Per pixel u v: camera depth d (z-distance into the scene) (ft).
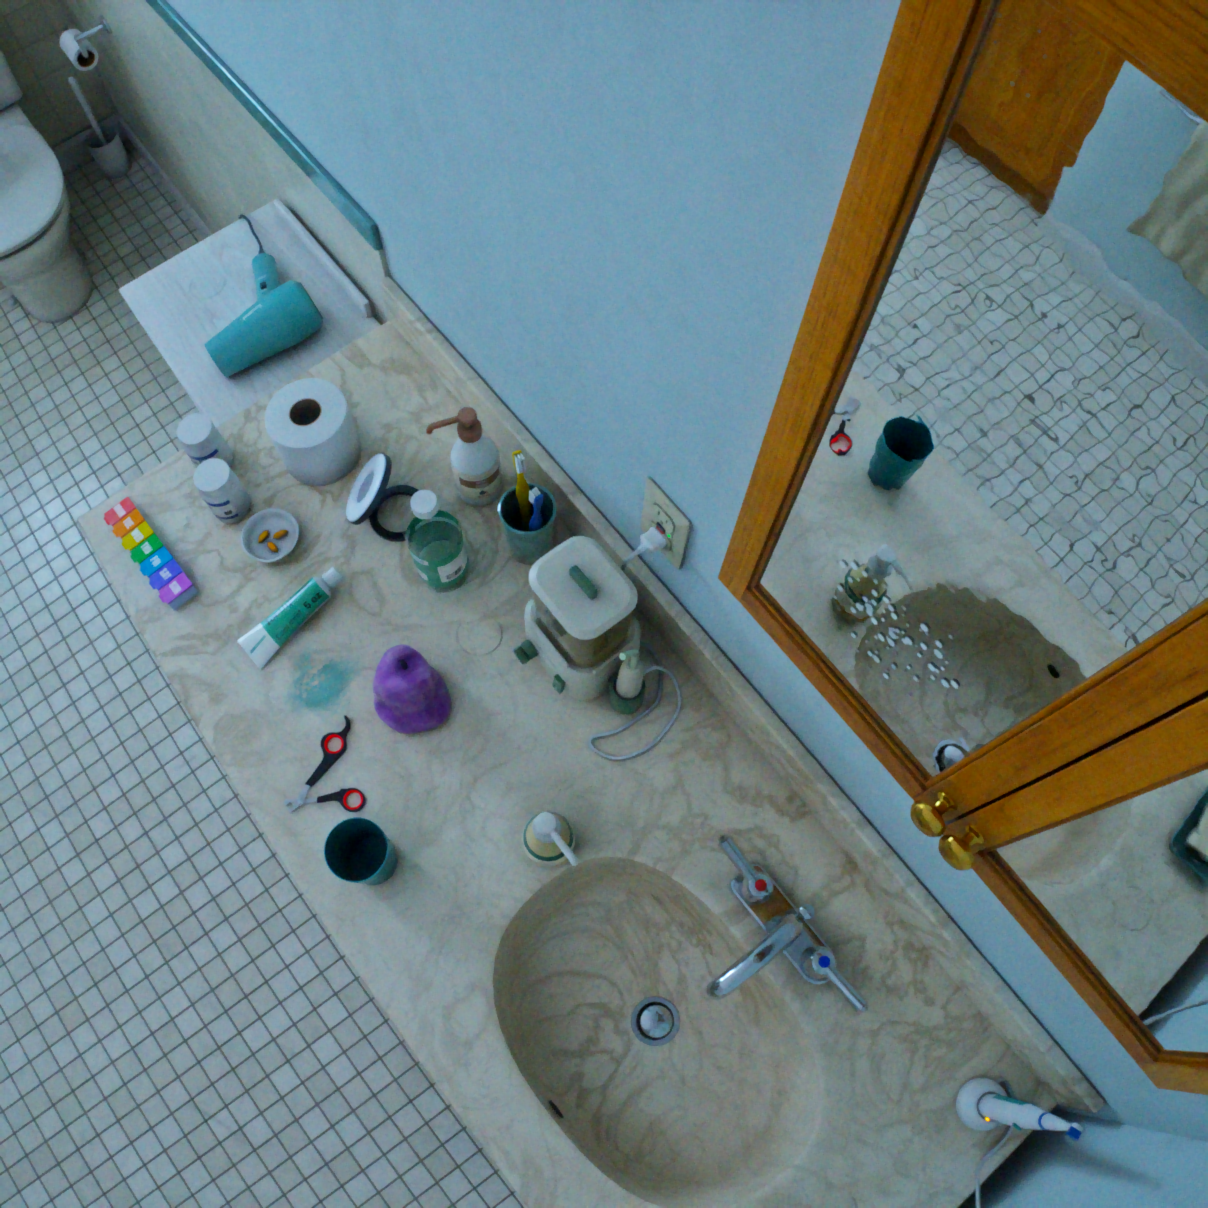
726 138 1.820
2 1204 5.389
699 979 3.907
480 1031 3.391
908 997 3.461
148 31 5.365
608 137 2.161
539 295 3.074
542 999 3.850
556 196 2.556
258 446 4.295
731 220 1.983
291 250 4.997
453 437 4.330
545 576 3.360
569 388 3.358
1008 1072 3.354
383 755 3.774
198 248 5.002
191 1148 5.597
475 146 2.767
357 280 4.776
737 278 2.103
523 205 2.757
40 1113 5.622
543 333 3.245
